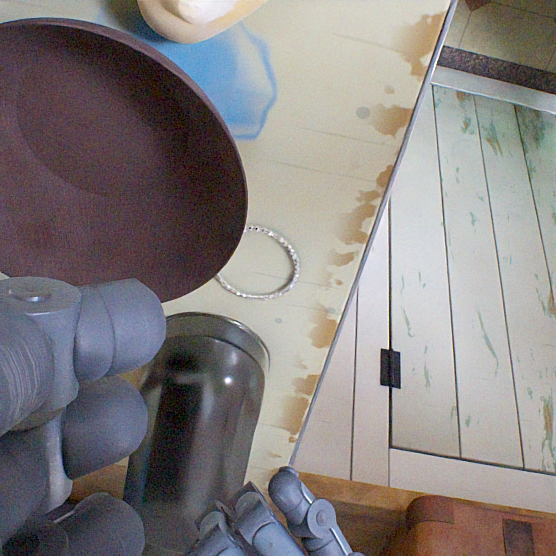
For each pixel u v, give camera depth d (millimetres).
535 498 794
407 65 374
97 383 134
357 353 877
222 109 403
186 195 433
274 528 370
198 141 409
